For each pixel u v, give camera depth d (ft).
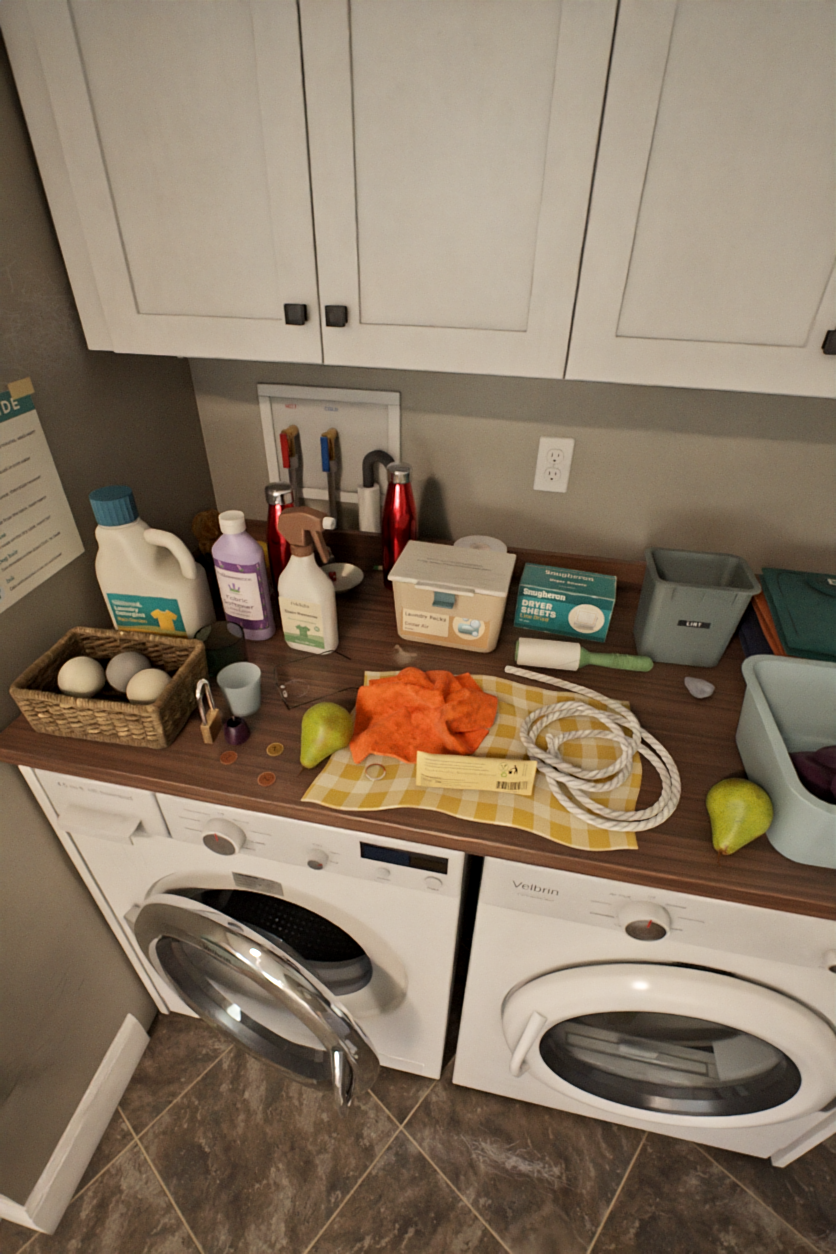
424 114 2.285
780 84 2.032
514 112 2.226
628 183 2.259
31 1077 3.498
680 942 2.722
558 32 2.074
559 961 3.074
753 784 2.437
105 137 2.546
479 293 2.605
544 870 2.616
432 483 4.289
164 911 3.181
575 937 2.909
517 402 3.843
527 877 2.667
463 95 2.228
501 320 2.649
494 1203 3.954
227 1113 4.338
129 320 2.967
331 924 4.786
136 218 2.711
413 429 4.088
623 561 4.026
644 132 2.163
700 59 2.038
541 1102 4.315
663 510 4.052
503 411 3.894
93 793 3.032
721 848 2.406
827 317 2.369
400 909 3.098
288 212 2.551
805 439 3.612
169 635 3.487
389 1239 3.806
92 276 2.942
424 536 4.552
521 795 2.676
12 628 2.966
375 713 3.055
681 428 3.726
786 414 3.556
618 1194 3.993
